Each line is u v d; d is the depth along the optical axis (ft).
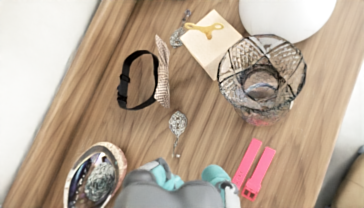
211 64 1.044
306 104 1.064
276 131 1.082
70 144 1.517
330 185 3.568
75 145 1.500
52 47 1.312
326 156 0.983
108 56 1.557
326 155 0.984
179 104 1.302
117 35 1.565
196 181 0.484
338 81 1.040
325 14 0.942
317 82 1.071
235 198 0.620
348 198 2.778
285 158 1.039
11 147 1.293
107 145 1.228
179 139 1.248
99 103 1.516
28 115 1.319
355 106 3.716
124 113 1.423
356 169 2.858
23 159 1.381
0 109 1.179
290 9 0.912
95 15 1.411
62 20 1.312
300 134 1.042
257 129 1.116
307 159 1.006
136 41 1.537
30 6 1.145
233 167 1.111
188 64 1.347
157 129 1.312
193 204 0.434
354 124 3.658
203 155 1.179
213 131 1.192
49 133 1.343
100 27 1.417
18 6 1.101
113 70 1.545
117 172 1.173
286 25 0.953
